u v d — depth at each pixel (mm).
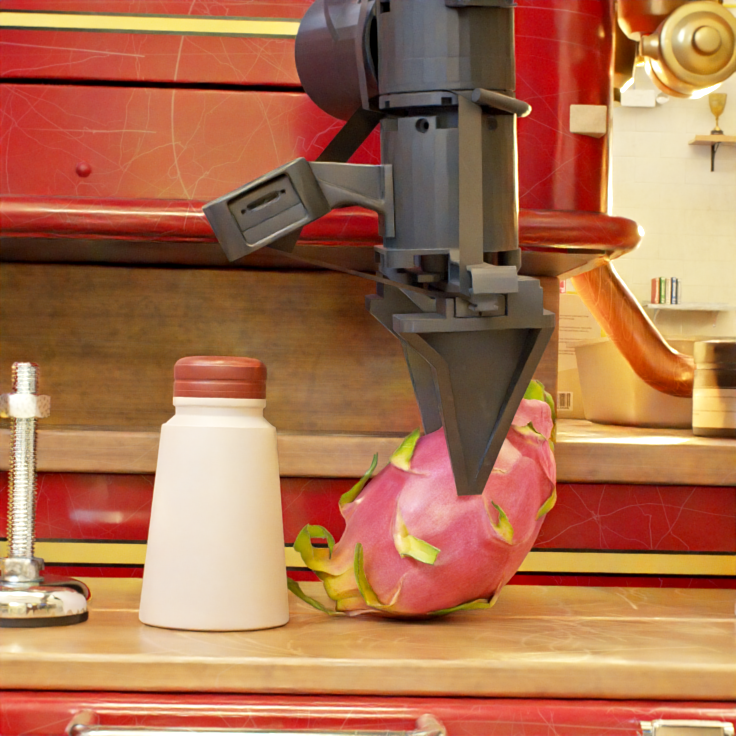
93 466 901
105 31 897
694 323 13720
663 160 13730
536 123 910
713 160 13703
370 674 622
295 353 1065
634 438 1017
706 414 1103
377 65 755
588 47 930
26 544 704
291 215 699
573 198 922
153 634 671
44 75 896
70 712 602
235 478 688
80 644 641
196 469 688
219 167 899
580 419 1860
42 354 1058
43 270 1059
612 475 913
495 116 700
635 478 914
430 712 608
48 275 1059
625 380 1413
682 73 922
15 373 705
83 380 1059
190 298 1063
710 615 771
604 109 921
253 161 900
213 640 659
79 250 974
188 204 889
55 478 912
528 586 872
